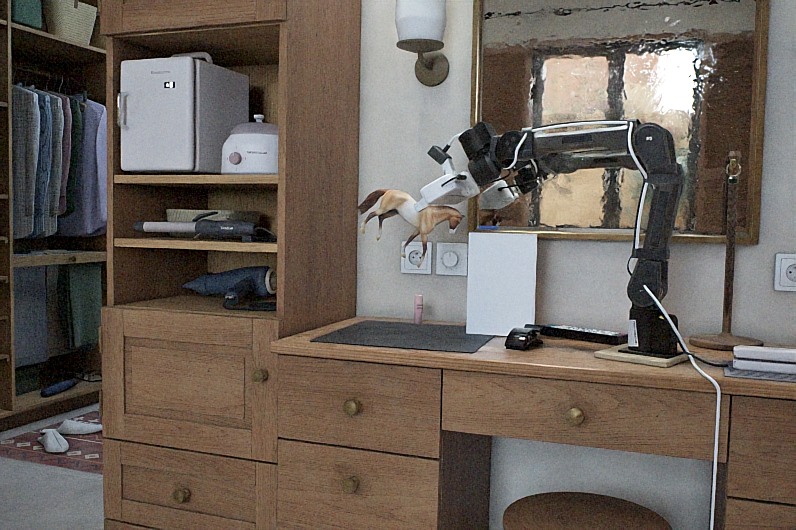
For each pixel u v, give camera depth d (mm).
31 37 3581
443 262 1932
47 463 3042
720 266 1716
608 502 1549
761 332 1694
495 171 1596
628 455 1809
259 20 1610
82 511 2574
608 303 1806
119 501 1811
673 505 1780
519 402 1426
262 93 2080
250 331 1659
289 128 1641
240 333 1668
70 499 2679
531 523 1435
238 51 1905
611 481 1826
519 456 1901
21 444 3274
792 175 1655
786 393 1250
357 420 1544
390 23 1954
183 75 1719
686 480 1767
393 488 1525
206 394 1711
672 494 1779
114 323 1786
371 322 1879
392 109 1965
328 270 1856
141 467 1791
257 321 1651
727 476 1311
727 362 1427
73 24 3889
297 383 1586
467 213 1912
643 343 1446
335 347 1532
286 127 1628
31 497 2687
